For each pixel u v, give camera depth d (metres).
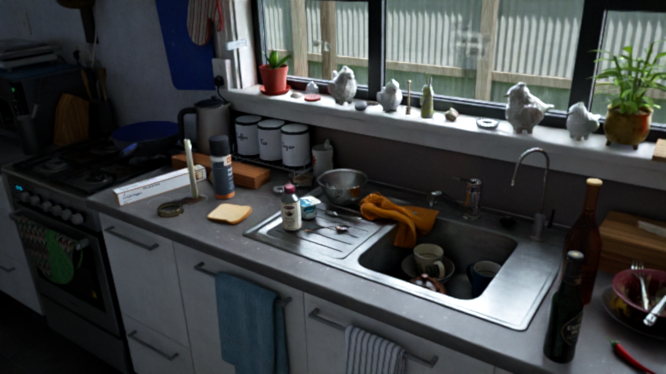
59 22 2.678
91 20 2.500
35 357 2.510
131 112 2.602
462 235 1.613
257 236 1.564
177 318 1.826
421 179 1.794
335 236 1.564
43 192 2.109
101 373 2.403
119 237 1.785
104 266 2.047
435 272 1.582
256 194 1.835
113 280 2.094
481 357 1.125
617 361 1.069
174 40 2.232
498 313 1.212
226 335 1.599
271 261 1.443
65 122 2.438
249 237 1.559
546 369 1.055
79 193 1.970
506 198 1.646
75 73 2.524
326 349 1.440
